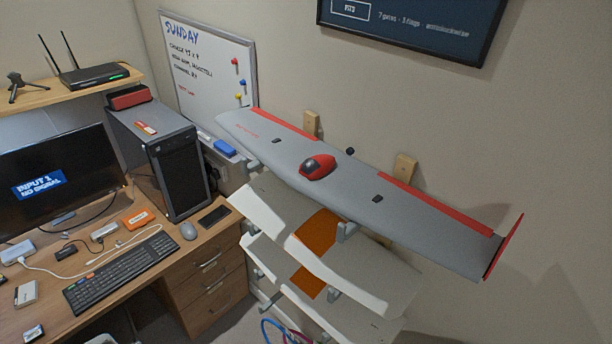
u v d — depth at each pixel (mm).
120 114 1302
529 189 581
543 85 498
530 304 685
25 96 1118
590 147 493
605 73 445
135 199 1523
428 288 881
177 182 1307
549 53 476
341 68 753
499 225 653
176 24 1166
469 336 854
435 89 619
